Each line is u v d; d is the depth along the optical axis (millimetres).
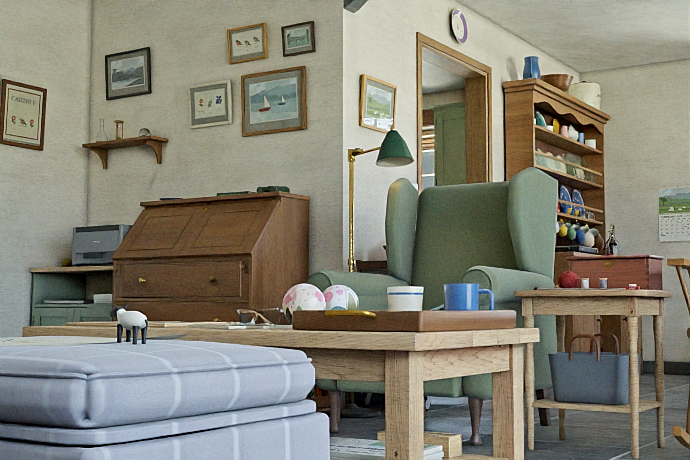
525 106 6544
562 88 6953
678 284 7413
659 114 7579
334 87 4992
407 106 5518
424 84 8359
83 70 5949
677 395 5640
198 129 5478
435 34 5844
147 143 5525
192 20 5559
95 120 5937
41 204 5640
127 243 5119
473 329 2078
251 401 1530
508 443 2238
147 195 5657
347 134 4980
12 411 1319
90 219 5902
